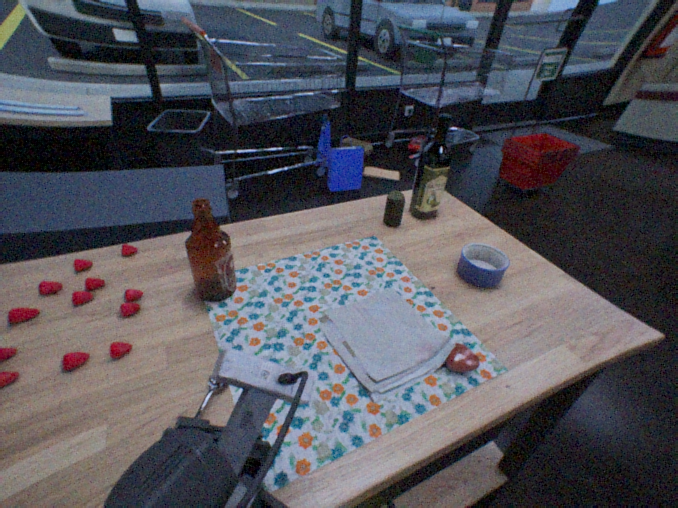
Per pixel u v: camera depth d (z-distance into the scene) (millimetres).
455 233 851
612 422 1376
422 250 788
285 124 3059
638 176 3259
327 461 431
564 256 2208
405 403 496
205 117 2413
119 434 443
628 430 1362
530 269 758
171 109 2619
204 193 1096
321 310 623
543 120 4500
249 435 320
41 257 931
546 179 2829
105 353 530
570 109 4644
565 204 2761
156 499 215
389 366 530
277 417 469
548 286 718
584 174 3251
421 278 711
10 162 2425
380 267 729
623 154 3698
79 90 4210
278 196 2577
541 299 686
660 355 1651
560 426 1338
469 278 702
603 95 4776
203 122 2228
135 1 2225
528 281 726
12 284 632
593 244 2336
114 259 698
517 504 1134
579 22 3935
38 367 511
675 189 3050
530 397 519
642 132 3826
